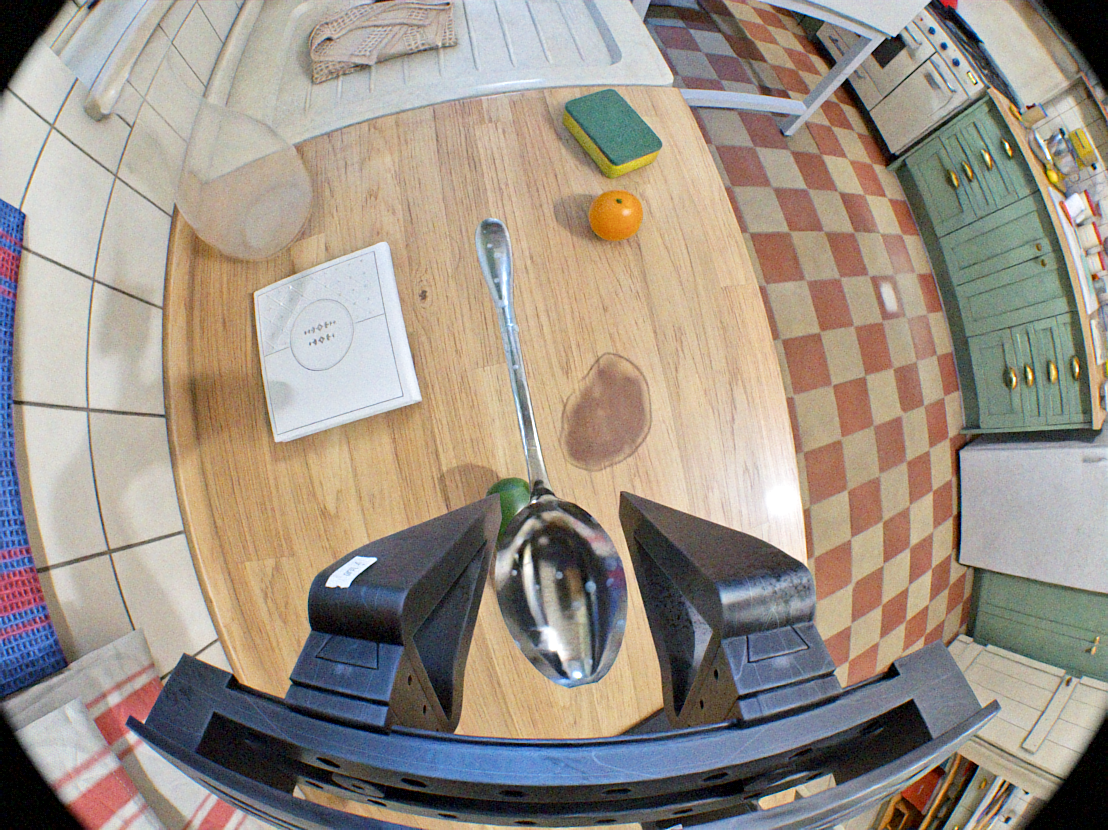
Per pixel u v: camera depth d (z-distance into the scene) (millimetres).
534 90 414
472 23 429
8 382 90
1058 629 696
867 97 1405
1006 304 1063
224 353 359
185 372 335
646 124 384
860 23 682
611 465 388
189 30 236
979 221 1081
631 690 375
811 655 57
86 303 190
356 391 352
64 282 158
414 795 55
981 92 737
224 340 359
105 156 178
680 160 419
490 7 434
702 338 405
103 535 184
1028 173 699
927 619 1400
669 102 425
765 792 54
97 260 200
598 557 134
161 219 292
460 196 393
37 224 112
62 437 157
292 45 403
